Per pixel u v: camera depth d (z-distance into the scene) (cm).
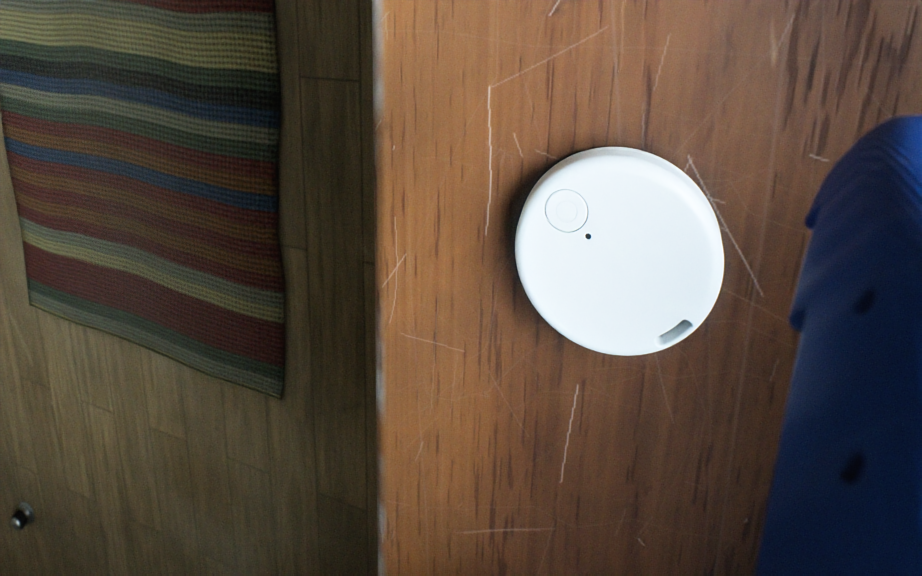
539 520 18.4
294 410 137.4
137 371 158.2
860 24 12.3
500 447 18.4
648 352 14.9
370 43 107.6
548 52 15.0
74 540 192.5
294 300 129.5
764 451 15.1
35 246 162.5
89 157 145.4
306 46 113.3
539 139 15.6
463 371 18.3
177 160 133.5
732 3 13.1
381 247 18.5
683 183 13.8
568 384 16.9
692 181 14.1
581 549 18.0
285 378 136.2
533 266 15.6
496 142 16.1
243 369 140.0
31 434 188.1
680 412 15.8
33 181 156.2
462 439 18.9
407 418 19.6
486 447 18.6
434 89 16.5
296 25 113.1
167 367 152.7
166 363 152.5
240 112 122.3
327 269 123.8
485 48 15.6
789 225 13.7
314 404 134.4
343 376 128.8
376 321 19.4
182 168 133.4
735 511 15.8
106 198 146.3
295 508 145.1
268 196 124.6
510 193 16.3
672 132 14.2
